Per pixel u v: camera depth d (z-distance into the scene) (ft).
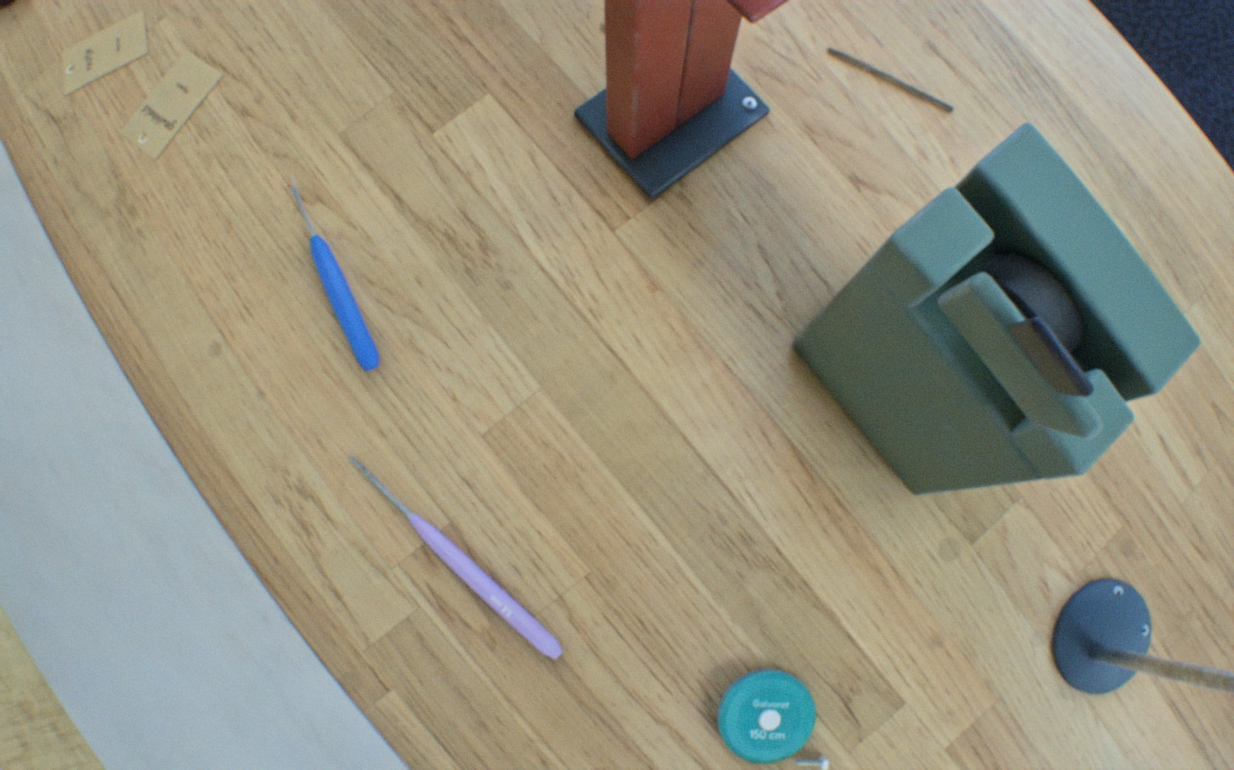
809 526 1.643
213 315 1.697
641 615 1.623
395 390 1.677
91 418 1.401
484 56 1.767
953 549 1.636
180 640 1.181
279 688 1.369
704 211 1.721
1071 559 1.631
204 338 1.691
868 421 1.579
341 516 1.646
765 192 1.727
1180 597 1.618
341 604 1.624
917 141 1.743
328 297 1.677
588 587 1.630
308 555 1.636
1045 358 0.714
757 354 1.685
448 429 1.667
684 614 1.623
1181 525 1.638
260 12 1.789
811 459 1.659
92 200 1.733
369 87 1.760
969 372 1.118
